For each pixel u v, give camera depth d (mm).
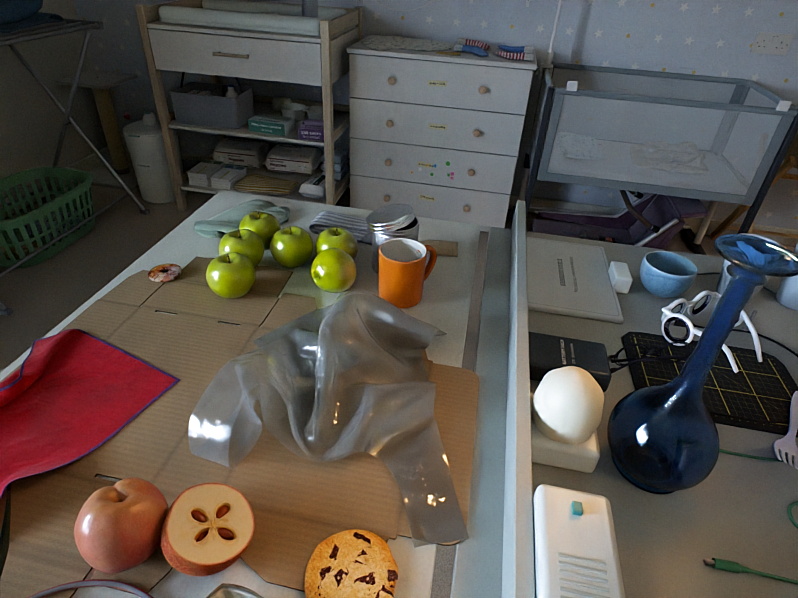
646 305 901
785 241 2689
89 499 471
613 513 566
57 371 697
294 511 547
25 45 2525
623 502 578
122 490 483
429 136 2356
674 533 550
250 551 509
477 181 2428
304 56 2128
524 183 2595
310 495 563
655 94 2419
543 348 740
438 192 2498
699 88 2395
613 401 706
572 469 602
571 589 412
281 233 912
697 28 2270
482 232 2655
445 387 709
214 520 490
